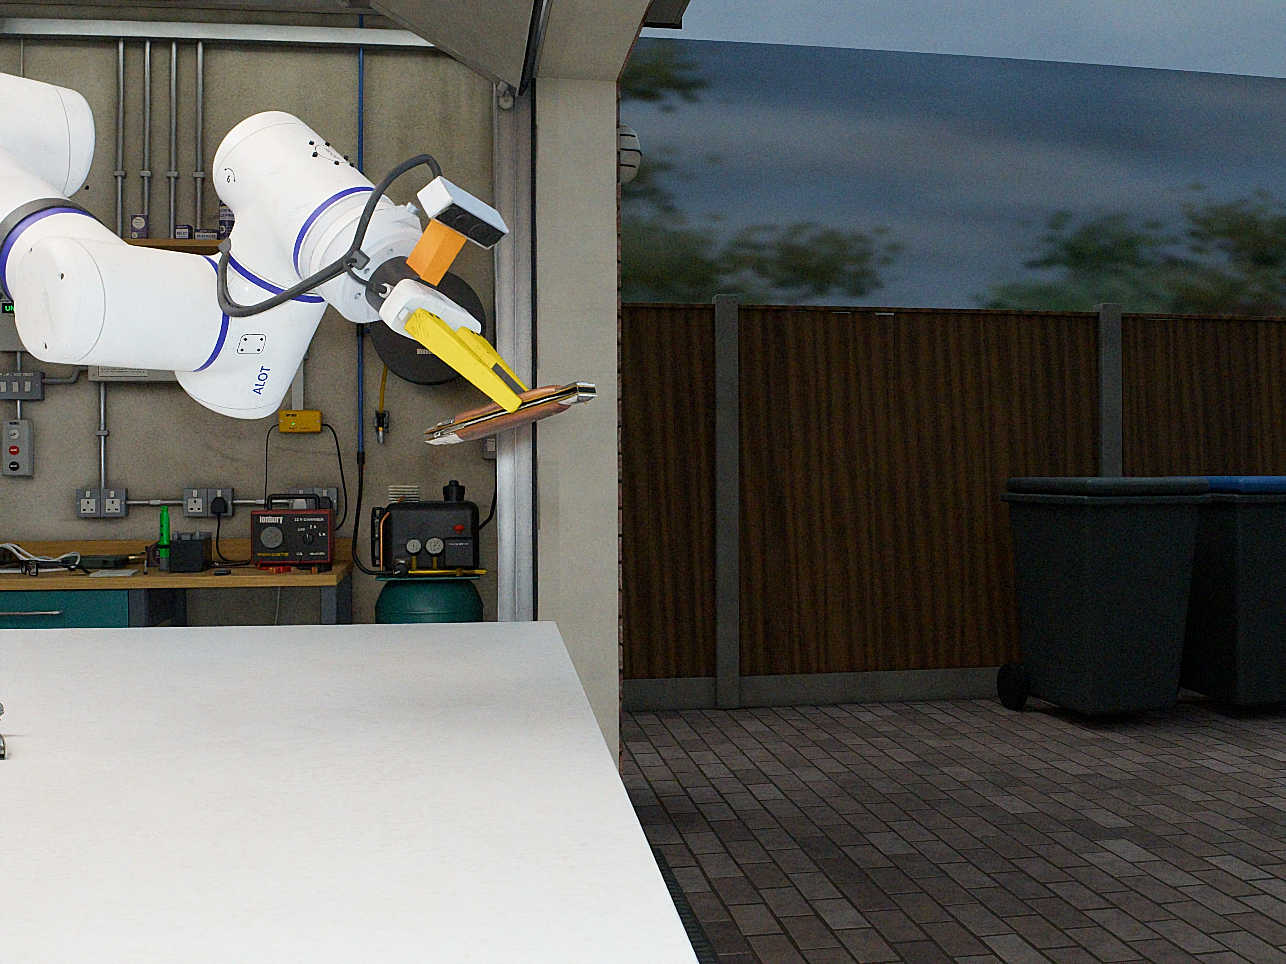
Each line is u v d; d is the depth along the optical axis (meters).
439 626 1.734
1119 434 5.765
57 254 0.913
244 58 3.781
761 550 5.544
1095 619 4.913
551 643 1.564
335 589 3.310
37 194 1.023
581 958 0.554
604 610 3.343
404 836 0.740
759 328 5.536
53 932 0.578
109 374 3.629
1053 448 5.762
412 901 0.628
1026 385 5.740
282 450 3.807
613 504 3.345
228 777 0.880
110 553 3.696
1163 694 5.021
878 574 5.632
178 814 0.784
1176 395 5.861
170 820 0.770
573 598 3.330
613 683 3.348
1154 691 5.010
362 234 0.944
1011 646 5.733
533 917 0.605
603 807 0.805
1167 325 5.852
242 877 0.663
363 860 0.694
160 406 3.749
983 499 5.706
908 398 5.646
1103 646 4.934
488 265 3.903
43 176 1.395
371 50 3.841
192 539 3.393
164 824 0.761
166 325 0.969
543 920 0.601
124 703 1.158
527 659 1.433
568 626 3.328
